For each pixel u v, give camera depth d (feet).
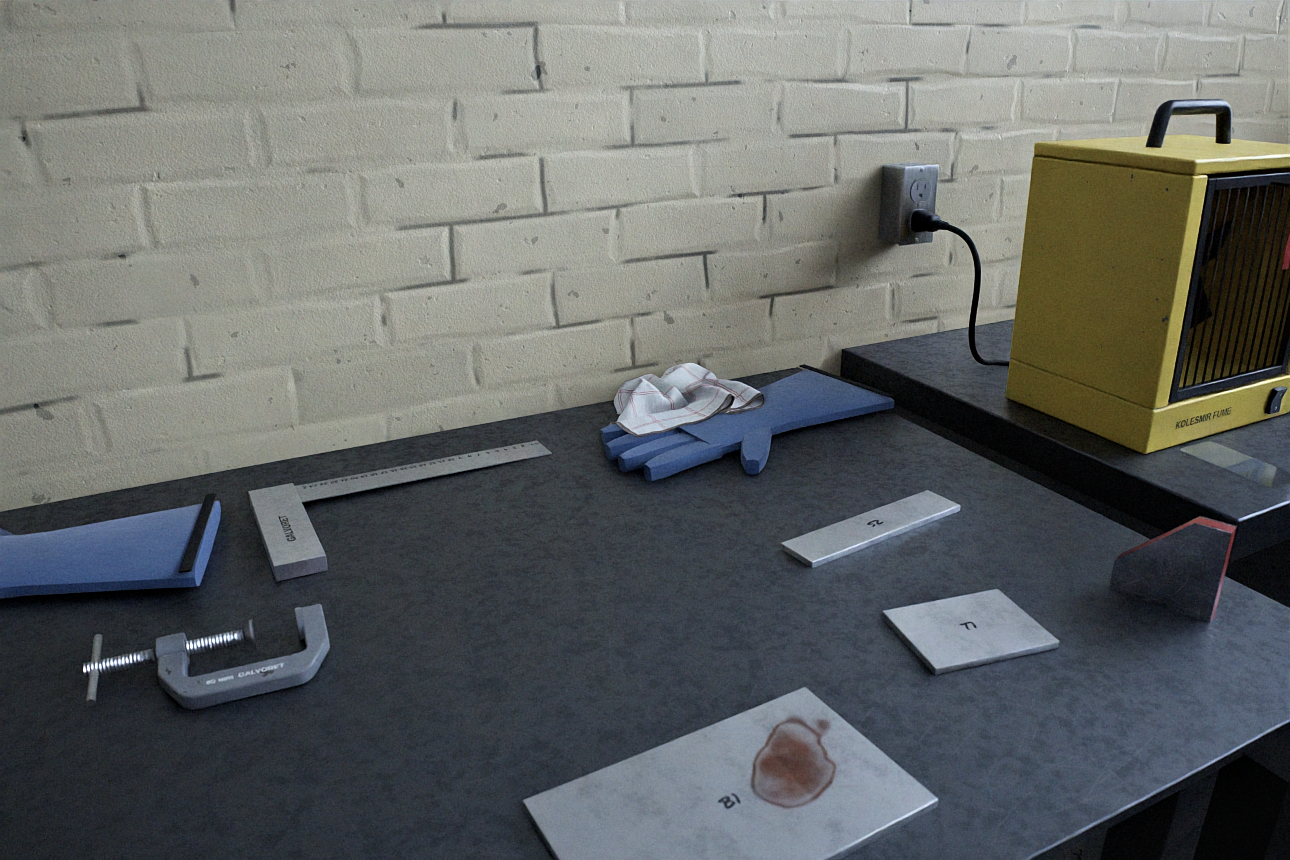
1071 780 1.754
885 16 3.894
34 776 1.802
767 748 1.838
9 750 1.872
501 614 2.339
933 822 1.670
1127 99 4.655
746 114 3.764
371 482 3.032
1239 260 3.494
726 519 2.793
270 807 1.731
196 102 2.914
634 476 3.089
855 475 3.061
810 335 4.261
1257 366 3.509
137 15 2.766
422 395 3.560
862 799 1.703
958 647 2.134
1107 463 3.110
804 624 2.272
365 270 3.317
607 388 3.896
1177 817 2.264
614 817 1.676
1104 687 2.011
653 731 1.922
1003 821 1.665
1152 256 2.995
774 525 2.751
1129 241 3.063
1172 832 2.280
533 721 1.958
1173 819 2.258
